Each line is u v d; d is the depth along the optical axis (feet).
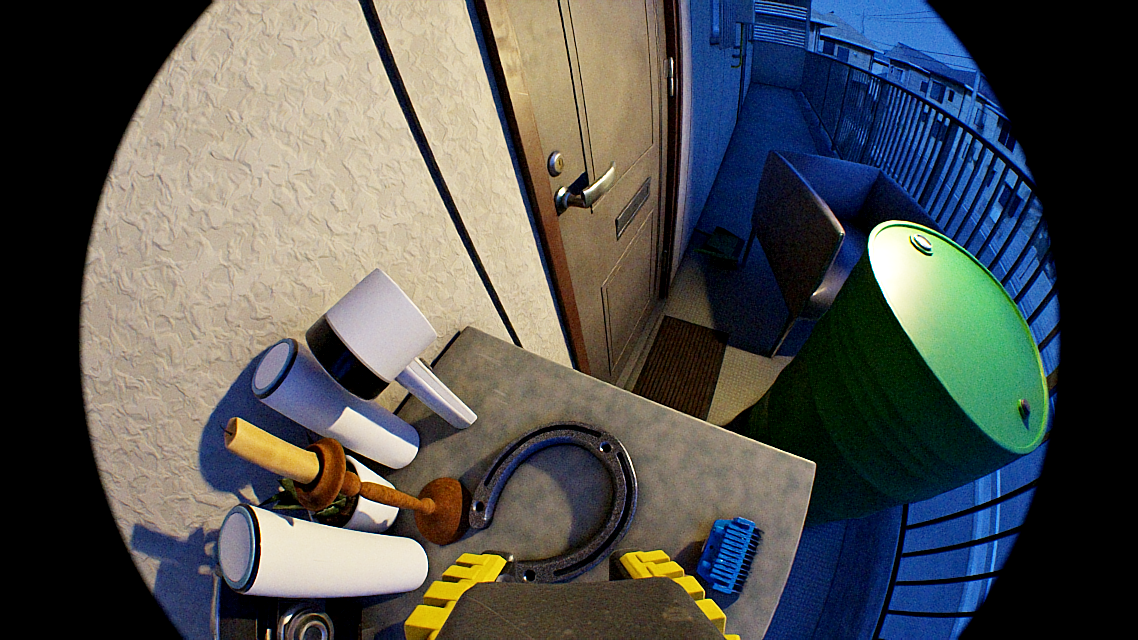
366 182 0.653
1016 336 0.720
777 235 3.629
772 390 2.825
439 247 0.953
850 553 2.291
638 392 4.185
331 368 0.443
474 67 0.761
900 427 1.099
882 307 1.180
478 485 0.748
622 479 0.705
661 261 4.377
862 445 1.407
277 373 0.450
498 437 0.858
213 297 0.398
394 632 0.529
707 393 3.983
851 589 2.018
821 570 2.306
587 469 0.765
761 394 3.832
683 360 4.362
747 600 0.492
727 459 0.710
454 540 0.683
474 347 1.081
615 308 3.095
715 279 5.263
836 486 1.743
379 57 0.514
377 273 0.519
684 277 5.410
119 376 0.196
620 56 1.567
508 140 1.032
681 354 4.429
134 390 0.234
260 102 0.336
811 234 2.769
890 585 1.662
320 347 0.440
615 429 0.819
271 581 0.247
